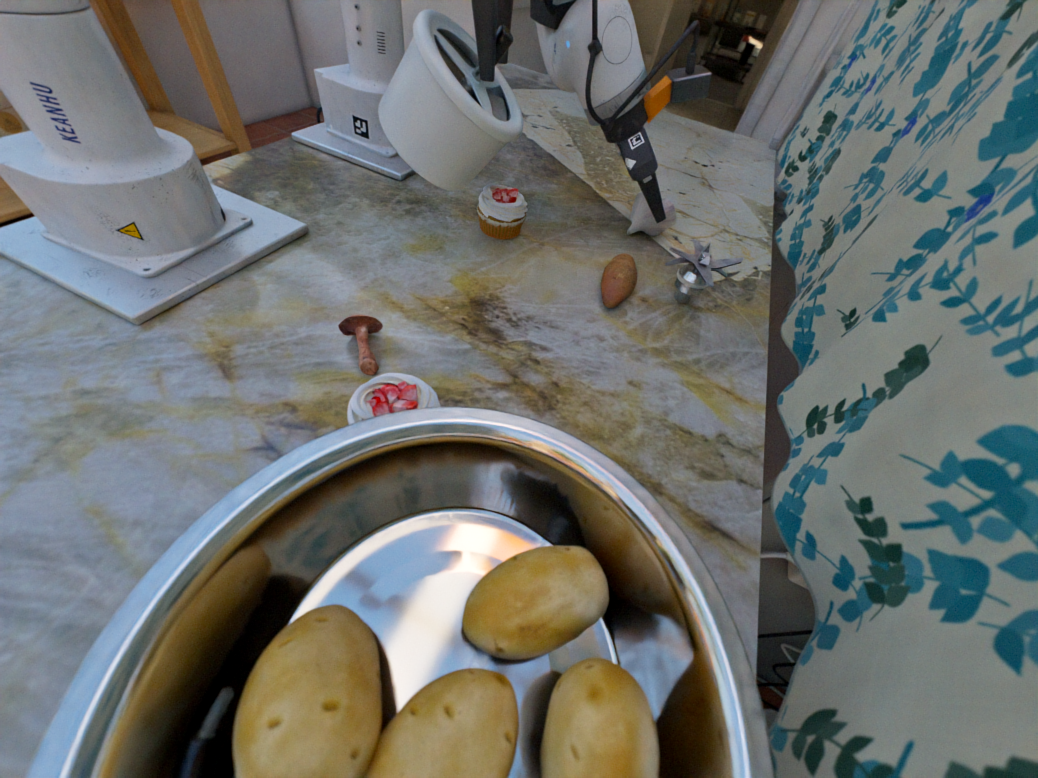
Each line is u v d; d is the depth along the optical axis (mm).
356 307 396
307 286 405
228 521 180
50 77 283
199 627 172
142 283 359
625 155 473
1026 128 266
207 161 2032
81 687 139
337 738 153
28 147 337
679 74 445
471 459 247
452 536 269
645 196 508
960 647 172
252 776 144
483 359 378
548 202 605
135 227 351
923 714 166
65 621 212
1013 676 148
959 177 302
